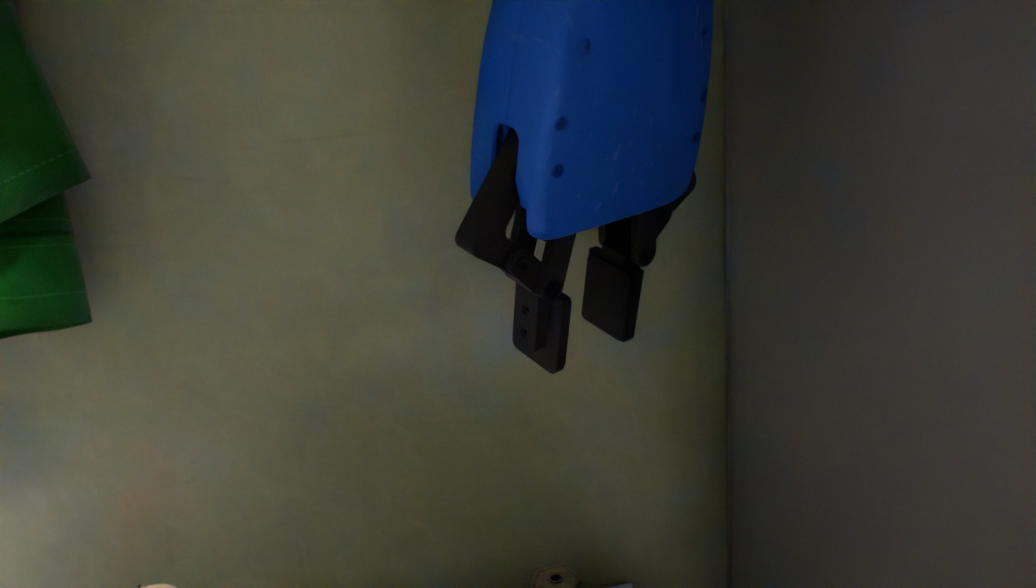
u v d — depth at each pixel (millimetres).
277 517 516
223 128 435
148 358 471
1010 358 240
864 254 326
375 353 488
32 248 344
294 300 471
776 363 433
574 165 285
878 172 307
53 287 351
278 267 463
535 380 507
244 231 454
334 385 491
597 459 531
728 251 485
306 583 534
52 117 330
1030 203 223
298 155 444
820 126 349
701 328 509
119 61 417
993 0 225
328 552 529
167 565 518
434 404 503
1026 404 234
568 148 280
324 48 428
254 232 455
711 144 471
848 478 364
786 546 450
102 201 439
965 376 266
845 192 335
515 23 271
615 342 505
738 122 443
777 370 432
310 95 435
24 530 497
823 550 400
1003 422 247
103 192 437
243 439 495
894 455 320
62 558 507
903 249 296
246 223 453
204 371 478
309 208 454
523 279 314
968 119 247
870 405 336
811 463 403
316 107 437
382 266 470
